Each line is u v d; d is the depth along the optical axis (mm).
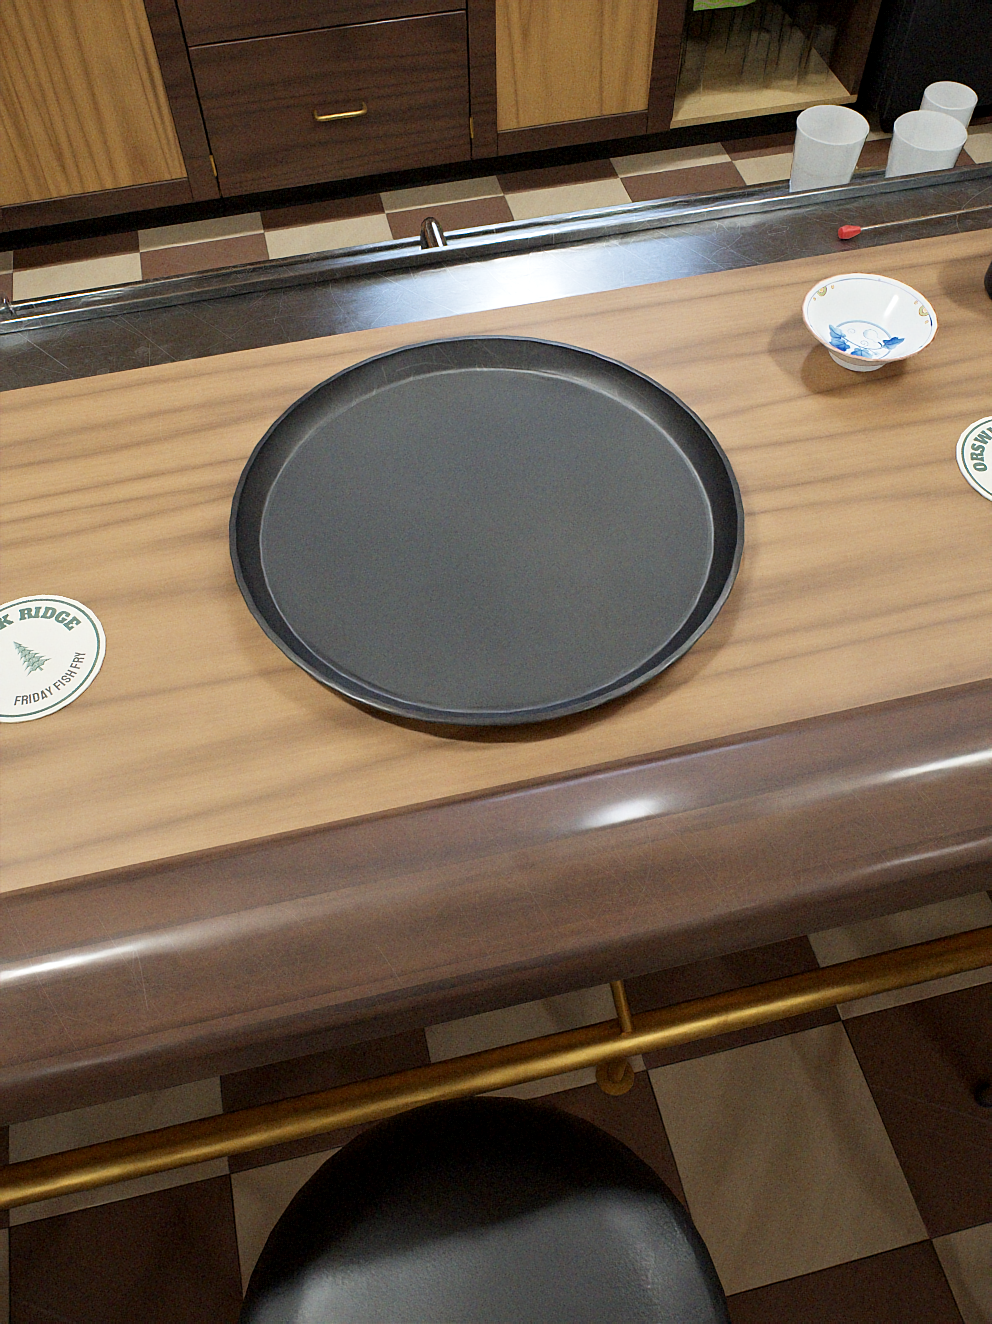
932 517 805
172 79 2392
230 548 772
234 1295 1476
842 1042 1647
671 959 650
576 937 620
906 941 1731
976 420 859
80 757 705
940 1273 1477
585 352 877
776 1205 1527
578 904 623
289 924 610
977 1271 1477
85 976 596
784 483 826
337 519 806
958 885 665
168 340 962
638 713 717
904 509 810
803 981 1473
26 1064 585
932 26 2650
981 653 739
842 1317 1450
